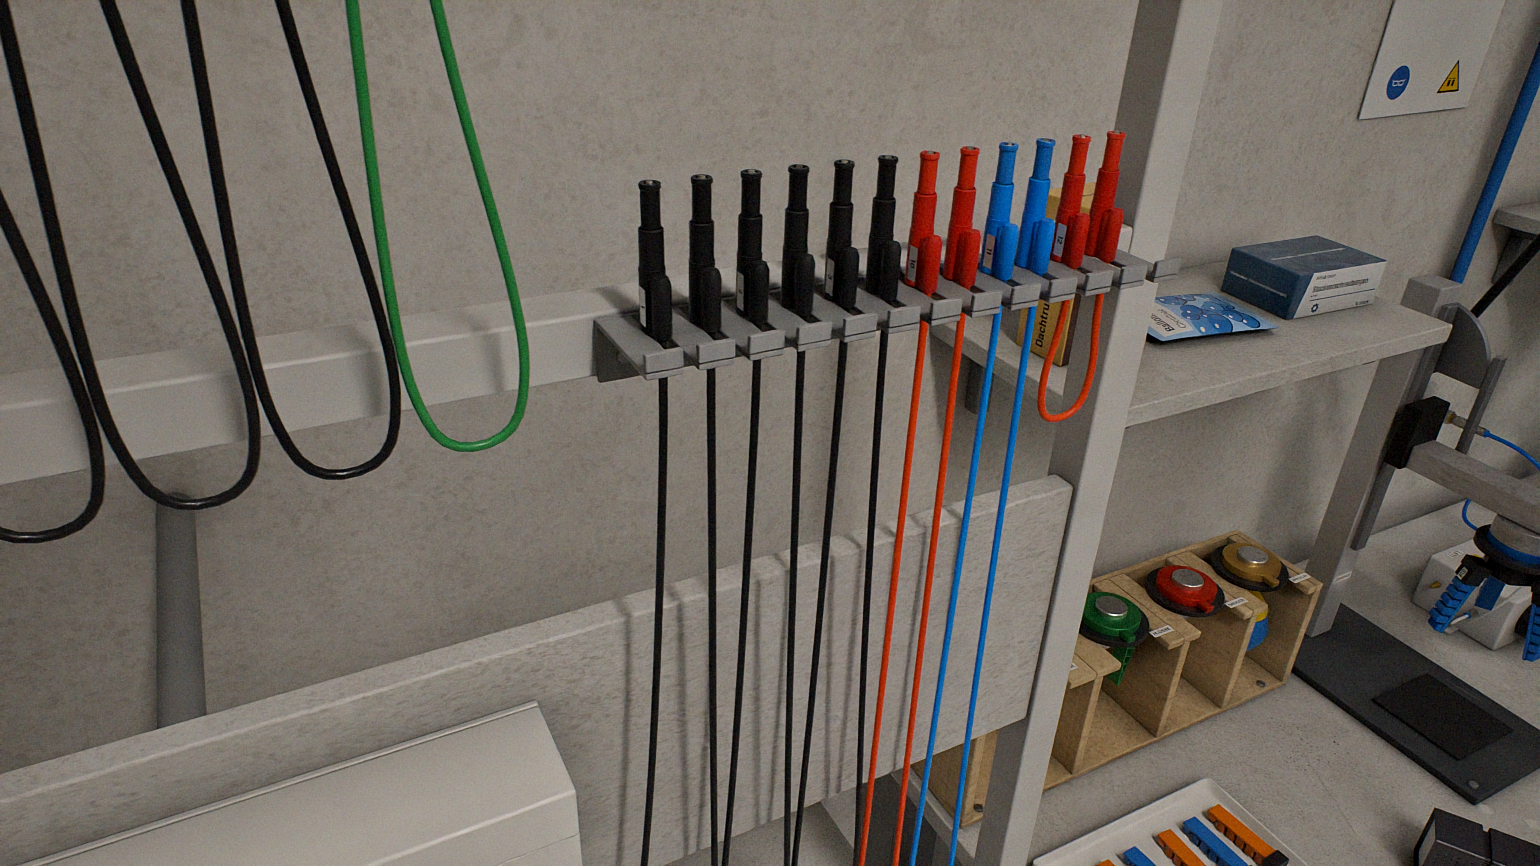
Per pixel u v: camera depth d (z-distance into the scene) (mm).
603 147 805
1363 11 1141
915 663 597
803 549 578
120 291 694
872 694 646
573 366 438
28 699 789
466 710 500
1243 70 1095
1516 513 1134
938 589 630
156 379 366
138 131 658
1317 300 1065
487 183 355
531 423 885
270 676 877
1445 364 1218
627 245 852
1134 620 1157
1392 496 1697
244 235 714
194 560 707
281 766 465
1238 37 1070
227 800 457
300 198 720
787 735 568
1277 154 1181
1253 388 948
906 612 625
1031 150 1008
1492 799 1183
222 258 714
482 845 455
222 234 324
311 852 435
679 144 833
